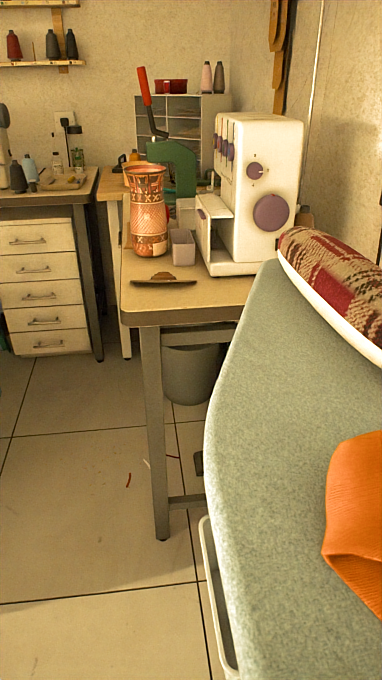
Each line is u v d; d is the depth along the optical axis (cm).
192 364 154.4
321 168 102.9
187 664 92.6
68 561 113.3
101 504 128.8
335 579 23.0
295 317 48.1
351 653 19.8
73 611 102.3
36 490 133.2
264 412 34.6
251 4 147.0
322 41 96.4
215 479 29.1
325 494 27.8
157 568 111.7
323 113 99.3
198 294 80.1
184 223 99.9
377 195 79.8
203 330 83.6
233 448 31.3
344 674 19.1
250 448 31.3
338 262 44.4
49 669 91.6
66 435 153.8
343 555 23.9
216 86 163.3
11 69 175.7
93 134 193.2
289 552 24.4
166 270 90.0
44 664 92.4
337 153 94.1
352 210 89.6
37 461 143.3
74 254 167.2
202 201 88.2
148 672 91.3
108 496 131.3
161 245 94.2
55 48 167.5
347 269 42.8
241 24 161.7
